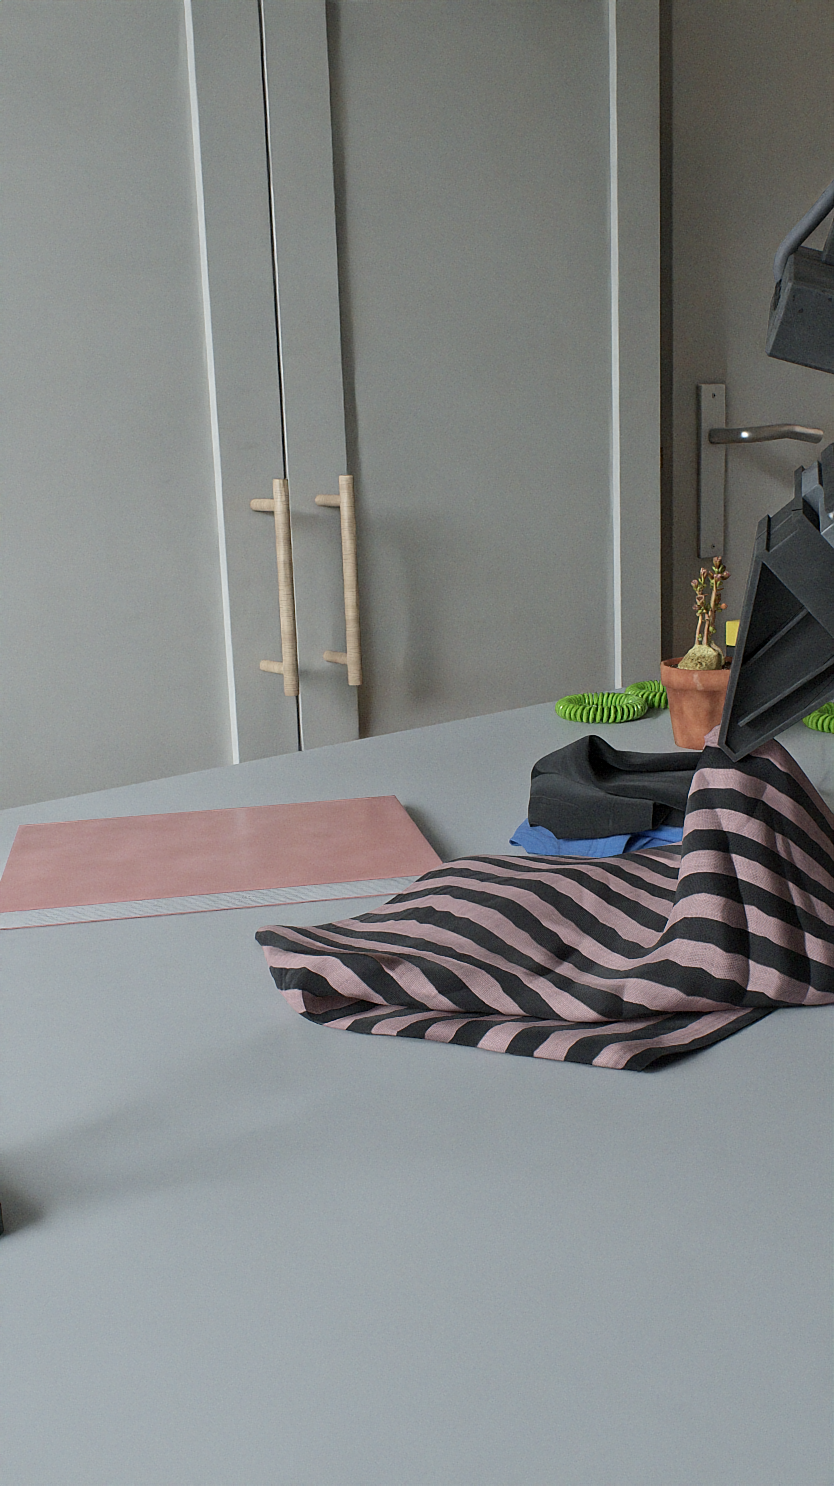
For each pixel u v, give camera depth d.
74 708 1.080
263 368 1.134
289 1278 0.406
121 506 1.082
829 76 1.618
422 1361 0.367
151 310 1.076
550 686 1.393
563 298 1.335
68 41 1.008
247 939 0.684
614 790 0.819
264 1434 0.342
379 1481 0.325
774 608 0.586
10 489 1.026
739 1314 0.381
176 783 1.007
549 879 0.654
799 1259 0.405
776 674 0.597
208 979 0.635
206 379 1.113
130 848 0.810
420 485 1.259
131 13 1.035
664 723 1.146
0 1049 0.569
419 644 1.283
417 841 0.801
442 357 1.255
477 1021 0.552
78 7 1.010
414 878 0.743
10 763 1.054
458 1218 0.433
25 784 1.064
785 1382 0.353
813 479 0.576
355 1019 0.571
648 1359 0.364
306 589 1.188
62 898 0.724
